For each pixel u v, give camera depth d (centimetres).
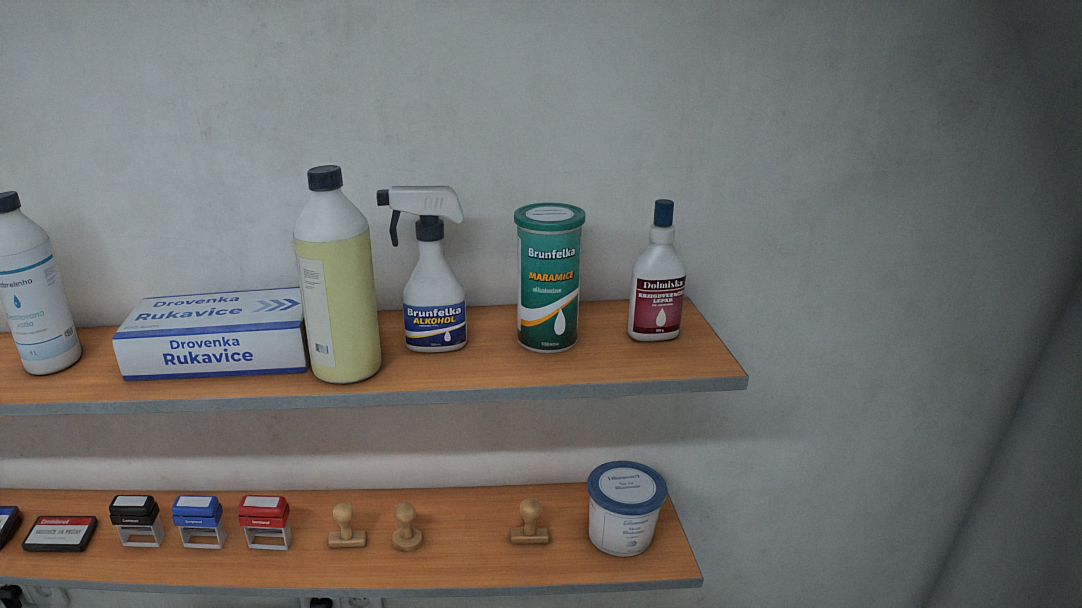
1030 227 82.9
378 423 108.6
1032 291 86.9
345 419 108.9
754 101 80.0
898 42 74.7
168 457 116.4
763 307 92.7
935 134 78.9
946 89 76.4
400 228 93.3
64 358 92.8
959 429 98.3
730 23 76.2
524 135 85.7
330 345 79.7
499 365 82.5
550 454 108.1
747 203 86.2
